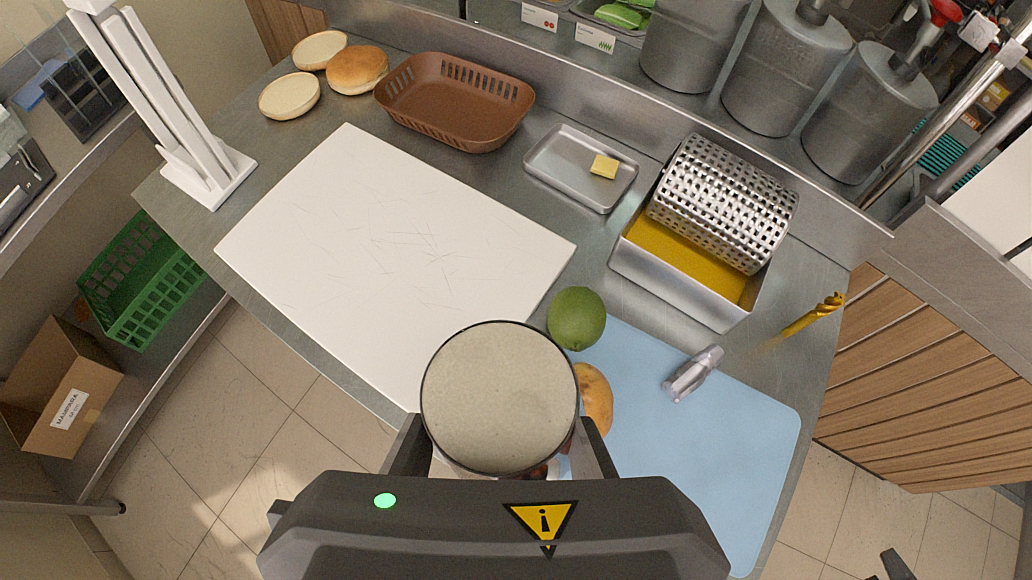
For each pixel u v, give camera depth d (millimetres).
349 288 477
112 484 1049
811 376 478
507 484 103
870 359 780
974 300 516
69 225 1032
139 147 1177
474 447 142
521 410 146
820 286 537
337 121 615
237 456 1166
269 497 1124
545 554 82
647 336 487
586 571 79
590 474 129
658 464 423
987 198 421
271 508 98
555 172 587
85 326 1070
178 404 1213
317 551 78
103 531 969
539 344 159
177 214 525
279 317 469
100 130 603
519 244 516
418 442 142
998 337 523
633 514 93
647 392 458
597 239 544
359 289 477
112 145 617
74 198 1015
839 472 1256
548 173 586
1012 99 1698
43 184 530
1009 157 364
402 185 546
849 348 802
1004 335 512
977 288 498
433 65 645
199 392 1242
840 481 1241
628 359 474
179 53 1139
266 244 495
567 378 154
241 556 1028
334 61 624
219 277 486
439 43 645
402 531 84
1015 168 366
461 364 154
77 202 1031
